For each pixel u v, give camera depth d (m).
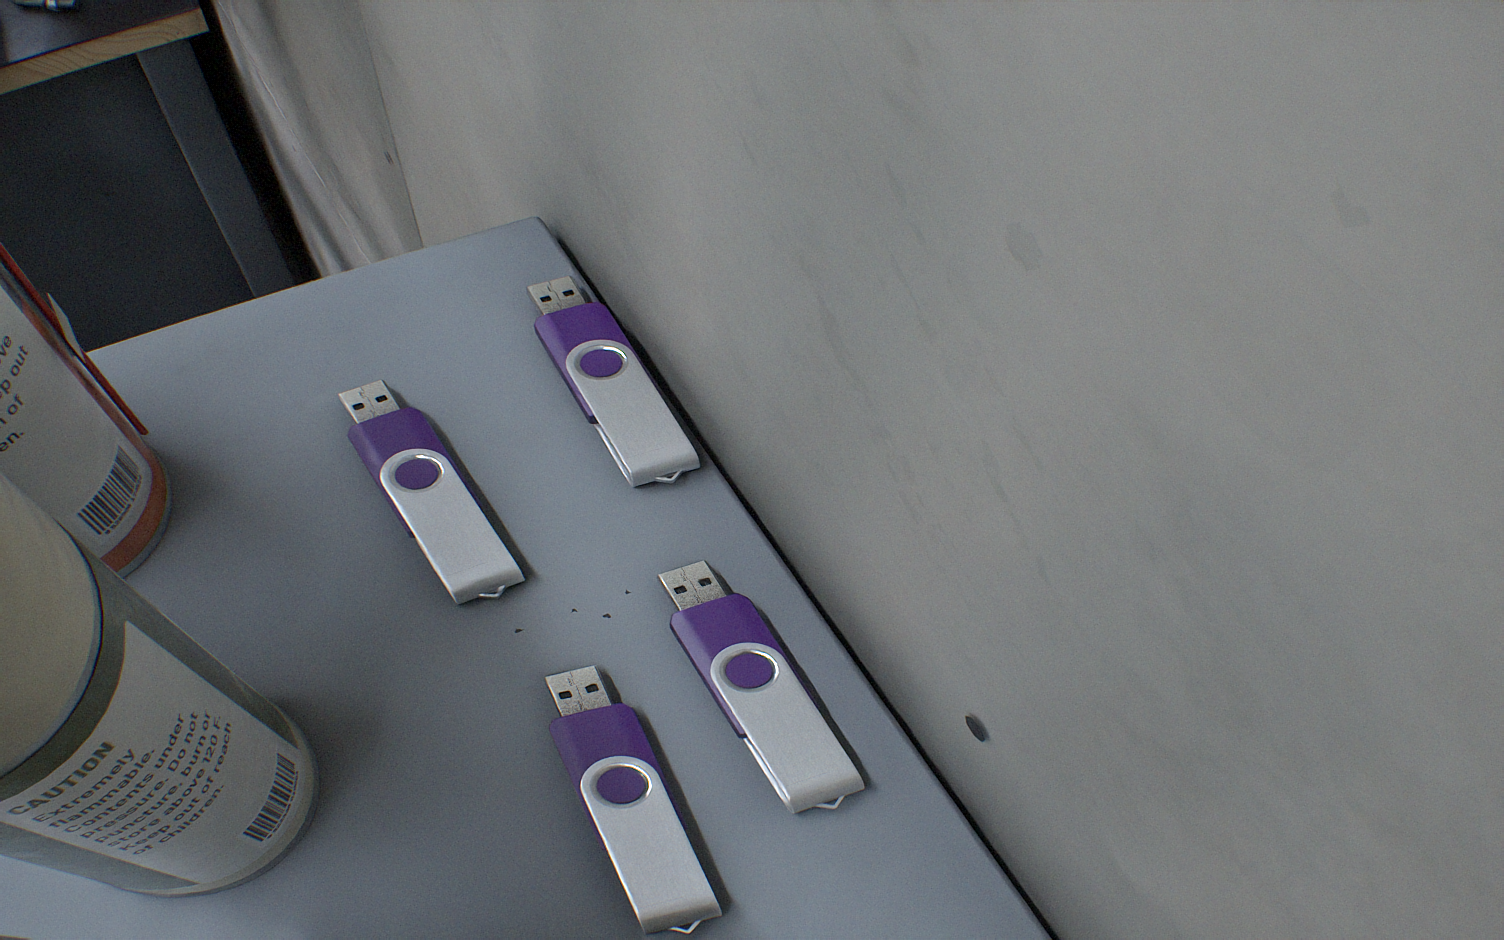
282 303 0.405
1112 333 0.179
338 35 0.640
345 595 0.364
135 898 0.325
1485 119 0.107
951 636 0.299
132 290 1.709
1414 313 0.127
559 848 0.337
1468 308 0.121
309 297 0.406
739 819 0.343
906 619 0.321
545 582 0.369
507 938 0.326
